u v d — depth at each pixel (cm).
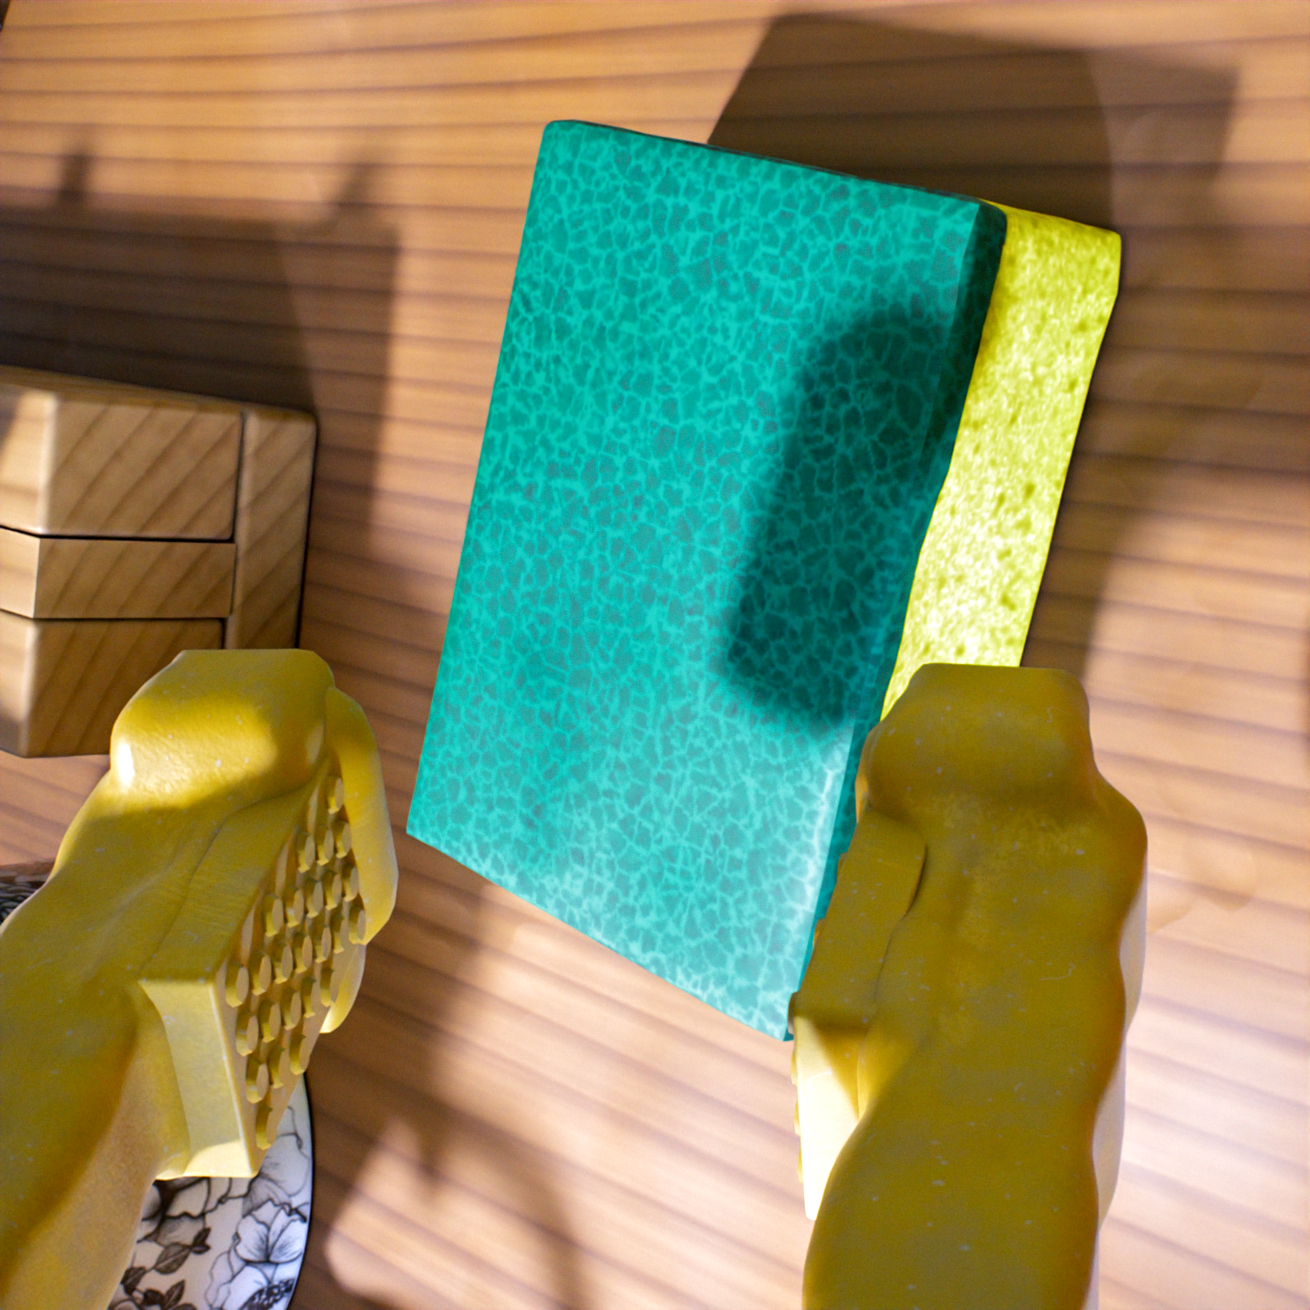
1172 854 20.0
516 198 26.0
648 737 21.3
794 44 23.0
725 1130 23.8
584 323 21.9
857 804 16.8
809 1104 14.1
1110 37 20.4
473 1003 26.6
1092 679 20.6
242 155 29.8
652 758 21.2
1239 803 19.5
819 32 22.8
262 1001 15.6
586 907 21.9
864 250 19.4
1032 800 15.4
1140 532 20.2
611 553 21.6
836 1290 11.8
